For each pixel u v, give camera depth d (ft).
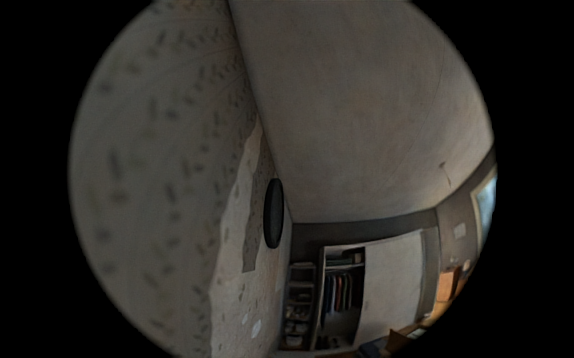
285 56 1.426
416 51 0.666
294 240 7.707
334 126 2.374
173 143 0.653
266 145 2.804
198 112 0.853
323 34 1.064
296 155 3.167
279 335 3.249
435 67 0.633
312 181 4.047
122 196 0.297
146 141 0.448
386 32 0.696
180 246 0.631
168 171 0.622
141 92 0.336
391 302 2.698
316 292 5.516
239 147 1.605
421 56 0.676
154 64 0.337
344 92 1.776
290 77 1.706
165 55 0.379
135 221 0.352
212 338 0.417
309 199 5.143
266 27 1.043
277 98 2.033
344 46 1.149
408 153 2.537
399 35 0.617
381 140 2.427
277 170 3.731
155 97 0.443
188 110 0.744
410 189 4.034
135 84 0.275
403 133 2.113
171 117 0.605
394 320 1.766
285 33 1.120
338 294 4.160
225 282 1.022
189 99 0.730
